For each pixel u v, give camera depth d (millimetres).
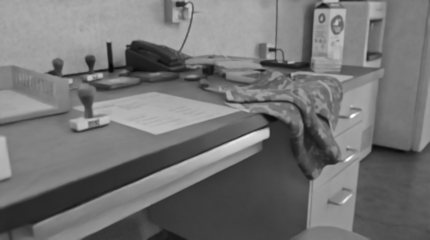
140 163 545
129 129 671
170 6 1527
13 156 551
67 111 786
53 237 508
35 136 639
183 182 690
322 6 1295
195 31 1710
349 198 1412
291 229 1199
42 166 514
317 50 1325
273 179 1200
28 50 1169
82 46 1305
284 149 1151
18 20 1131
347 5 2235
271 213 1235
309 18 2493
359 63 2265
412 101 2513
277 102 837
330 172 1223
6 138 631
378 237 1683
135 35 1465
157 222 1627
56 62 1051
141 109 803
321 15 1287
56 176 482
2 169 471
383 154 2642
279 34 2248
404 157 2583
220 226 1394
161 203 1581
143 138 623
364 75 1184
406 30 2443
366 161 2526
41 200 439
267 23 2133
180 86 1045
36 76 895
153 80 1111
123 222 1579
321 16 1287
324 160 980
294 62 1374
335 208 1316
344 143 1274
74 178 476
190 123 699
